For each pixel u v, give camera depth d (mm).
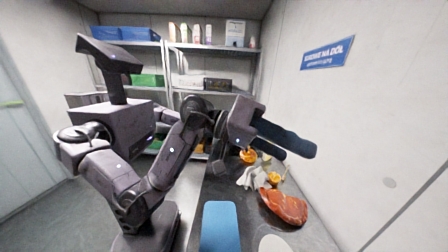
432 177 220
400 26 277
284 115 858
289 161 753
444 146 209
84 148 328
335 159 437
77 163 311
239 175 682
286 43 878
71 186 1388
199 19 1627
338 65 441
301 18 699
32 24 1063
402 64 272
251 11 1416
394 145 279
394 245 264
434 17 226
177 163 251
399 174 267
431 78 228
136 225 277
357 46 377
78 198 1264
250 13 1461
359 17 373
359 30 373
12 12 948
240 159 824
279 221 459
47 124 1218
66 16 1301
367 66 347
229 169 723
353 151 374
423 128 236
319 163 512
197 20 1633
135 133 550
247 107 143
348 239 367
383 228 286
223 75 1902
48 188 1313
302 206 496
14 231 939
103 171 302
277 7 1082
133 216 274
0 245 851
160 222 919
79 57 1463
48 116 1222
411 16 259
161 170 262
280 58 972
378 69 319
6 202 1026
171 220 940
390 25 296
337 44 448
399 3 279
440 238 205
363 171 342
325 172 477
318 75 547
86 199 1264
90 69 1454
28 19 1036
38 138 1214
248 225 440
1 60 948
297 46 732
